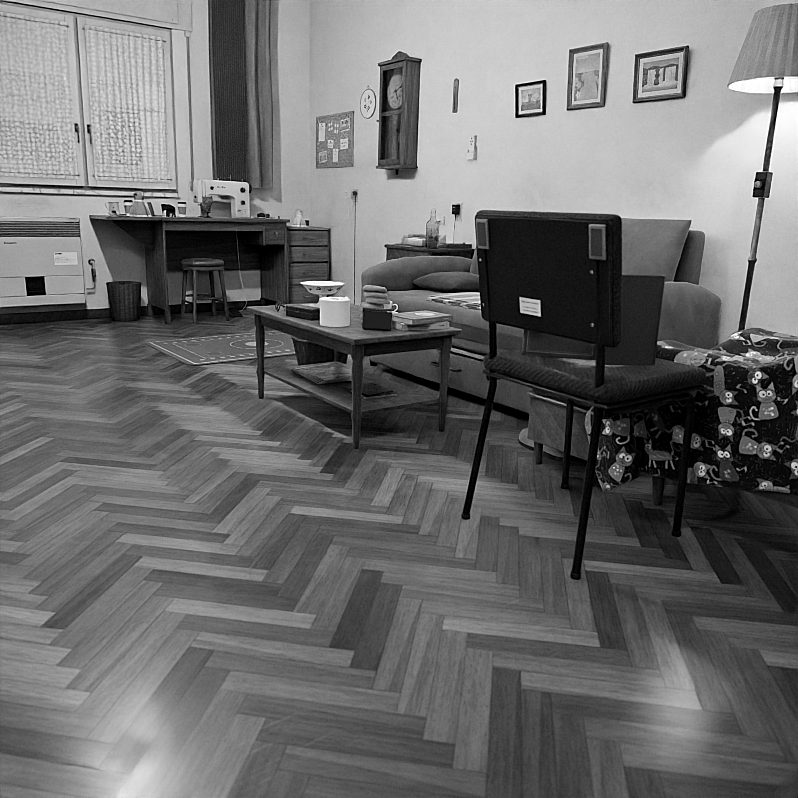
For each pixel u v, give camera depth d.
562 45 3.723
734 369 1.834
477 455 1.990
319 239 5.769
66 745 1.134
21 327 4.799
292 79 5.735
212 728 1.186
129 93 5.003
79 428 2.720
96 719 1.195
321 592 1.622
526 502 2.168
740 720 1.245
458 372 3.271
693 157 3.215
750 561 1.835
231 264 5.732
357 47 5.221
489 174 4.286
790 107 2.847
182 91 5.249
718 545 1.920
